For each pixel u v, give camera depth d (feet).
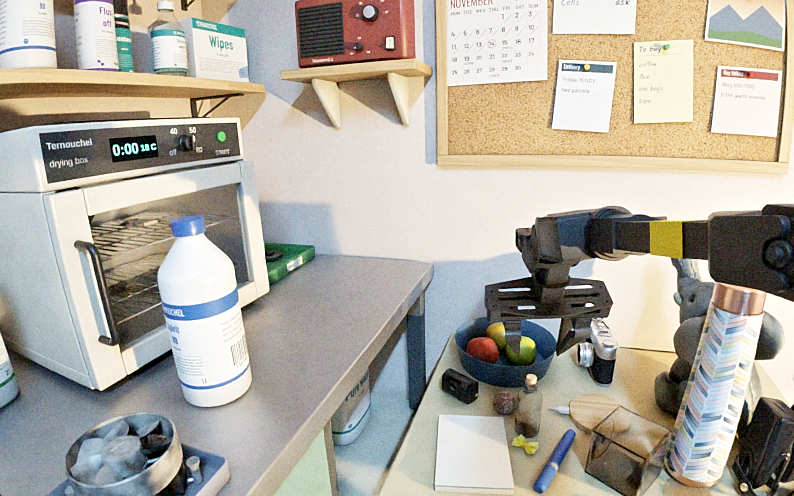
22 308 1.615
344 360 1.844
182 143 1.883
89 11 1.945
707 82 2.261
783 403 1.569
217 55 2.823
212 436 1.374
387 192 3.149
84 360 1.507
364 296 2.533
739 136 2.276
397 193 3.125
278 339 2.043
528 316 1.616
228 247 2.463
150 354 1.737
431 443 2.027
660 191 2.543
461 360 2.659
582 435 2.022
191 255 1.413
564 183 2.724
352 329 2.126
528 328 2.880
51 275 1.428
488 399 2.348
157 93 2.640
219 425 1.431
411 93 2.891
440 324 3.306
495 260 3.018
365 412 3.178
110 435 1.128
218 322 1.463
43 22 1.590
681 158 2.402
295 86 3.160
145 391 1.615
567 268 1.482
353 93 3.026
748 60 2.150
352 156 3.163
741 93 2.202
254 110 3.333
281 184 3.437
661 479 1.698
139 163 1.699
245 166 2.240
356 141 3.120
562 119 2.574
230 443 1.343
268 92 3.248
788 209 0.421
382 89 2.949
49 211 1.323
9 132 1.321
